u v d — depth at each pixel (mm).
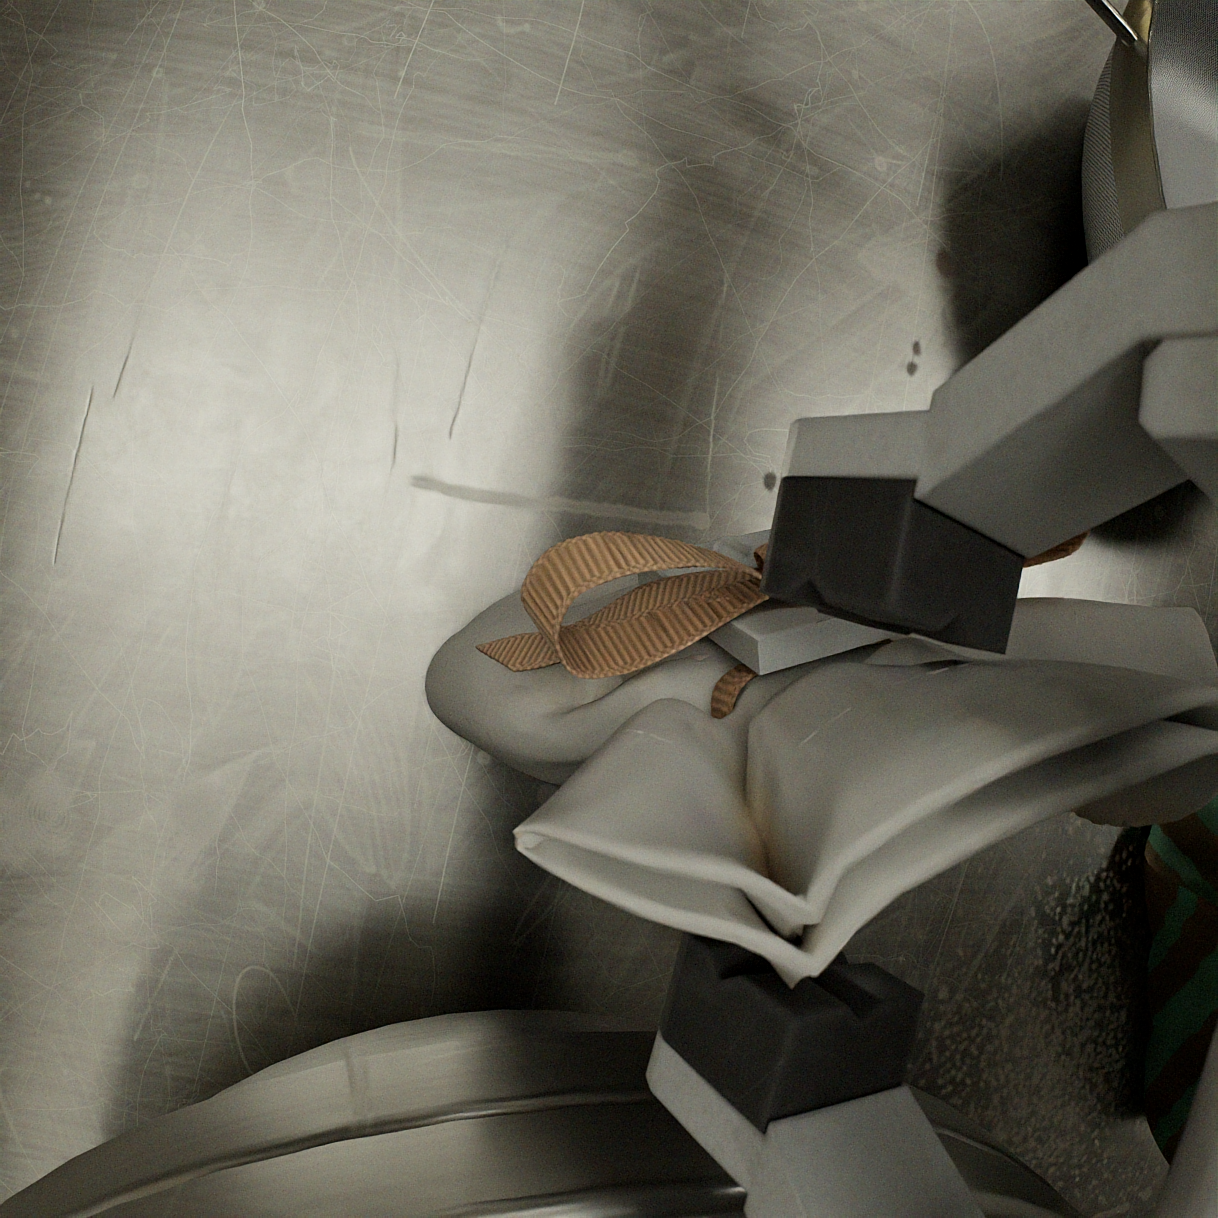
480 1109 86
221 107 167
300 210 172
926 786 52
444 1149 79
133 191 162
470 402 181
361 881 174
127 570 162
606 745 74
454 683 147
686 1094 64
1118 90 176
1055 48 228
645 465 191
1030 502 58
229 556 168
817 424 67
